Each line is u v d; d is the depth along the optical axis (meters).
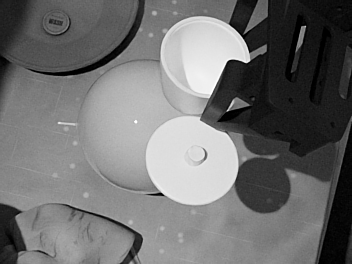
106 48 0.827
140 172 0.714
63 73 0.836
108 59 0.843
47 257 0.725
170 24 0.857
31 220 0.757
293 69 0.847
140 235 0.790
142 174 0.715
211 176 0.502
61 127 0.819
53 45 0.839
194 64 0.527
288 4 0.401
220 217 0.798
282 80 0.382
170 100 0.504
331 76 0.399
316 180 0.812
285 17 0.397
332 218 1.598
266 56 0.386
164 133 0.507
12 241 0.768
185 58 0.522
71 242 0.728
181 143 0.506
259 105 0.394
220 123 0.480
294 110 0.380
